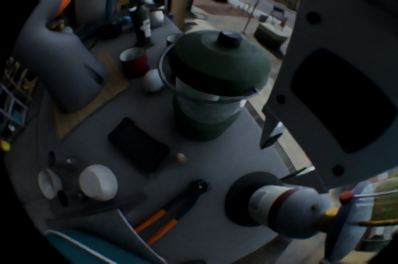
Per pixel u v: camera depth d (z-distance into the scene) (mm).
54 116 200
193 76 109
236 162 299
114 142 236
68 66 154
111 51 376
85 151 214
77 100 221
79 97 223
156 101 325
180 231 191
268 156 324
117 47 392
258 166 305
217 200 247
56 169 150
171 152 277
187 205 215
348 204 56
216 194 254
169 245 163
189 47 110
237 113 241
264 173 295
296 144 1235
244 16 2932
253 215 187
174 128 304
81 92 223
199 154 290
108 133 255
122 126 258
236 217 229
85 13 244
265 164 312
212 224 215
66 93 183
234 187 265
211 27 2032
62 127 202
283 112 73
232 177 280
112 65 335
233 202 247
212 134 246
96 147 229
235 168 292
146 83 286
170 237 177
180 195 228
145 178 235
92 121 253
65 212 97
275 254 400
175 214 211
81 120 236
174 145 286
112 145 245
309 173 66
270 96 80
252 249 186
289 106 66
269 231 221
